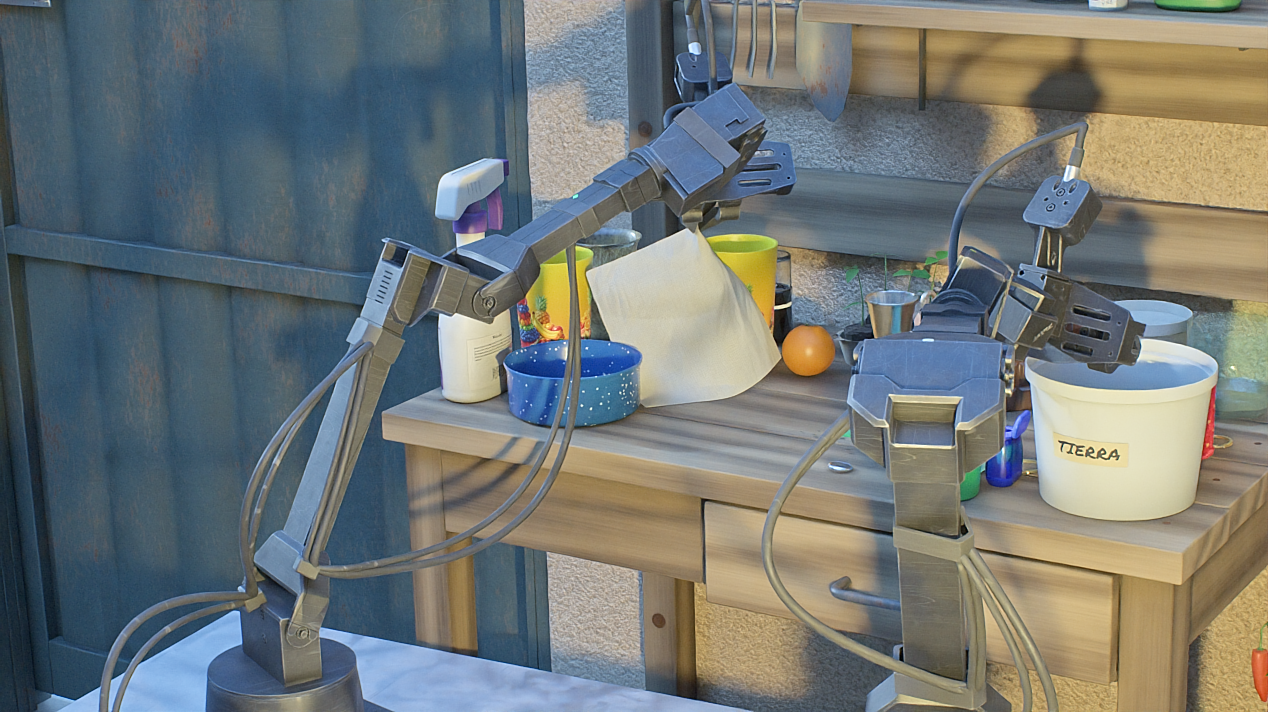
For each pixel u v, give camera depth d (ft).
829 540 6.595
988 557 6.333
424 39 9.435
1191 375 6.448
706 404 7.350
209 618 10.970
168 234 10.485
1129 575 6.112
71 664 11.532
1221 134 7.337
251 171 10.120
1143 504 6.226
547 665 9.475
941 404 4.797
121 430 10.972
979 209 7.767
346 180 9.843
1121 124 7.507
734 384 7.422
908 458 4.813
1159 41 6.703
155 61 10.263
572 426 6.678
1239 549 6.697
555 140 8.721
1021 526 6.247
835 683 8.655
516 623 9.951
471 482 7.342
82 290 10.924
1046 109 7.634
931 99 7.761
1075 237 6.010
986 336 5.527
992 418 4.787
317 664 6.259
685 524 6.934
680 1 8.204
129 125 10.477
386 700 6.769
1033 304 5.915
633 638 9.116
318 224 9.989
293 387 10.331
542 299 7.484
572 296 6.636
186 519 10.885
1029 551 6.253
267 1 9.861
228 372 10.544
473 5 9.262
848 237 8.062
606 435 7.081
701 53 7.131
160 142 10.369
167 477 10.931
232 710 6.213
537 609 9.429
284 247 10.156
